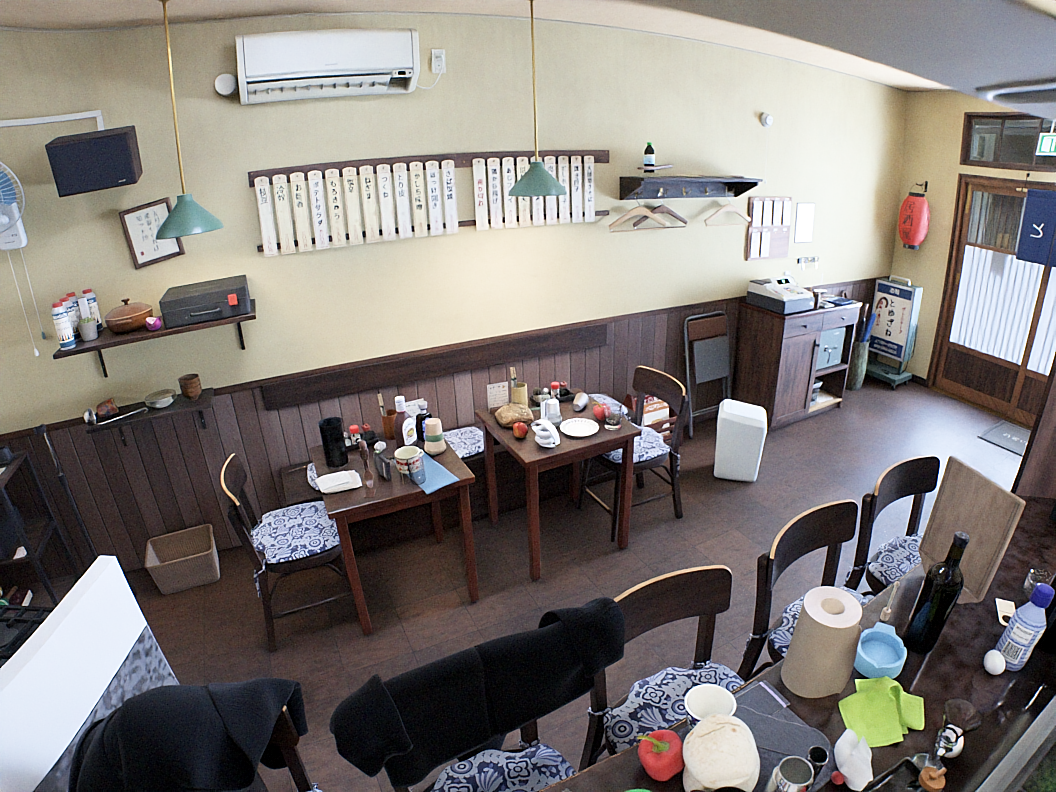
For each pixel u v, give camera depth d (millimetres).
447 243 2934
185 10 1868
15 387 2168
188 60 2080
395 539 2996
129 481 2572
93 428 2212
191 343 2520
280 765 1134
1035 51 245
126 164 1928
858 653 1019
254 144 2349
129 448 2525
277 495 2977
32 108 1857
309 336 2777
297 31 2094
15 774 873
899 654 1017
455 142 2763
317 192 2534
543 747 1219
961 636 1047
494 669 1124
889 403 4421
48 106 1881
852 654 917
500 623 2456
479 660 1107
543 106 2892
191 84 2125
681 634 2341
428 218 2843
